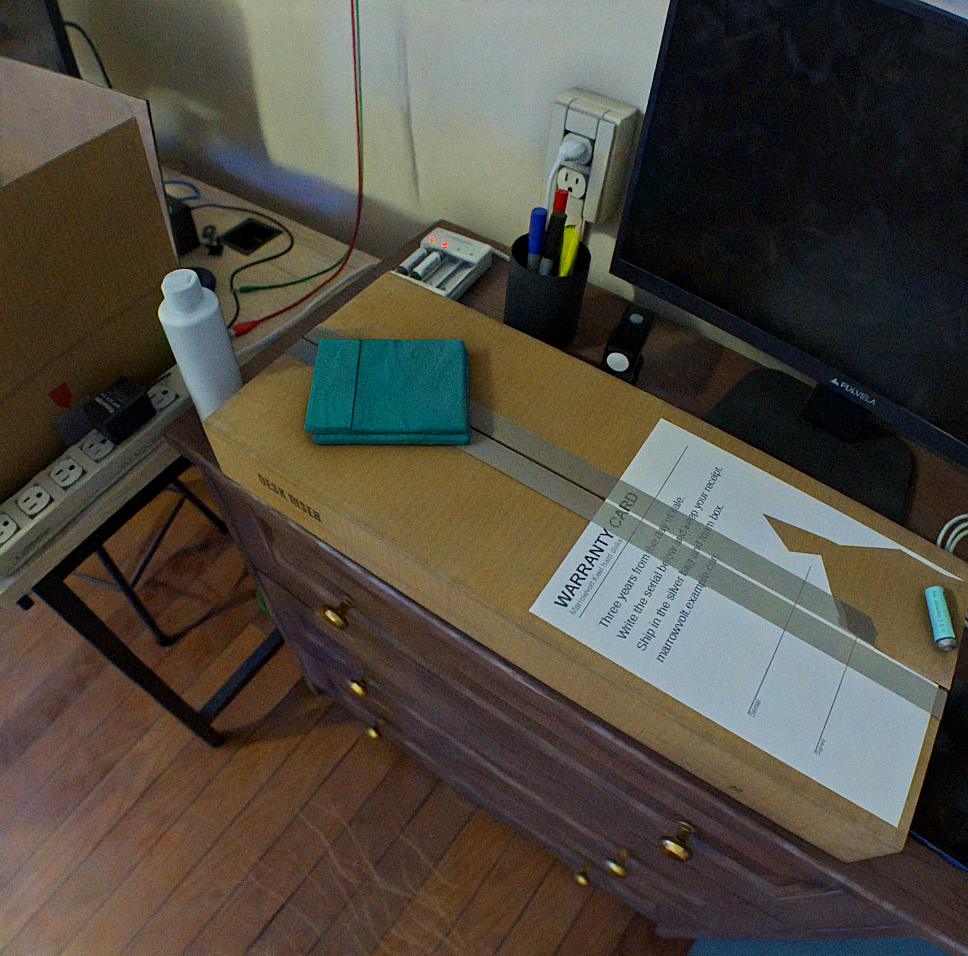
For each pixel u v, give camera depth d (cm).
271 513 57.8
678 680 42.6
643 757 46.9
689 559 47.9
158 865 107.6
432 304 62.6
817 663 43.5
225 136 100.3
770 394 66.7
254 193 106.6
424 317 61.5
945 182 38.3
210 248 87.7
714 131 46.4
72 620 70.7
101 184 52.7
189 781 116.6
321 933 103.5
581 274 62.8
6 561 57.2
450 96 72.6
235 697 126.5
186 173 113.8
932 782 45.0
